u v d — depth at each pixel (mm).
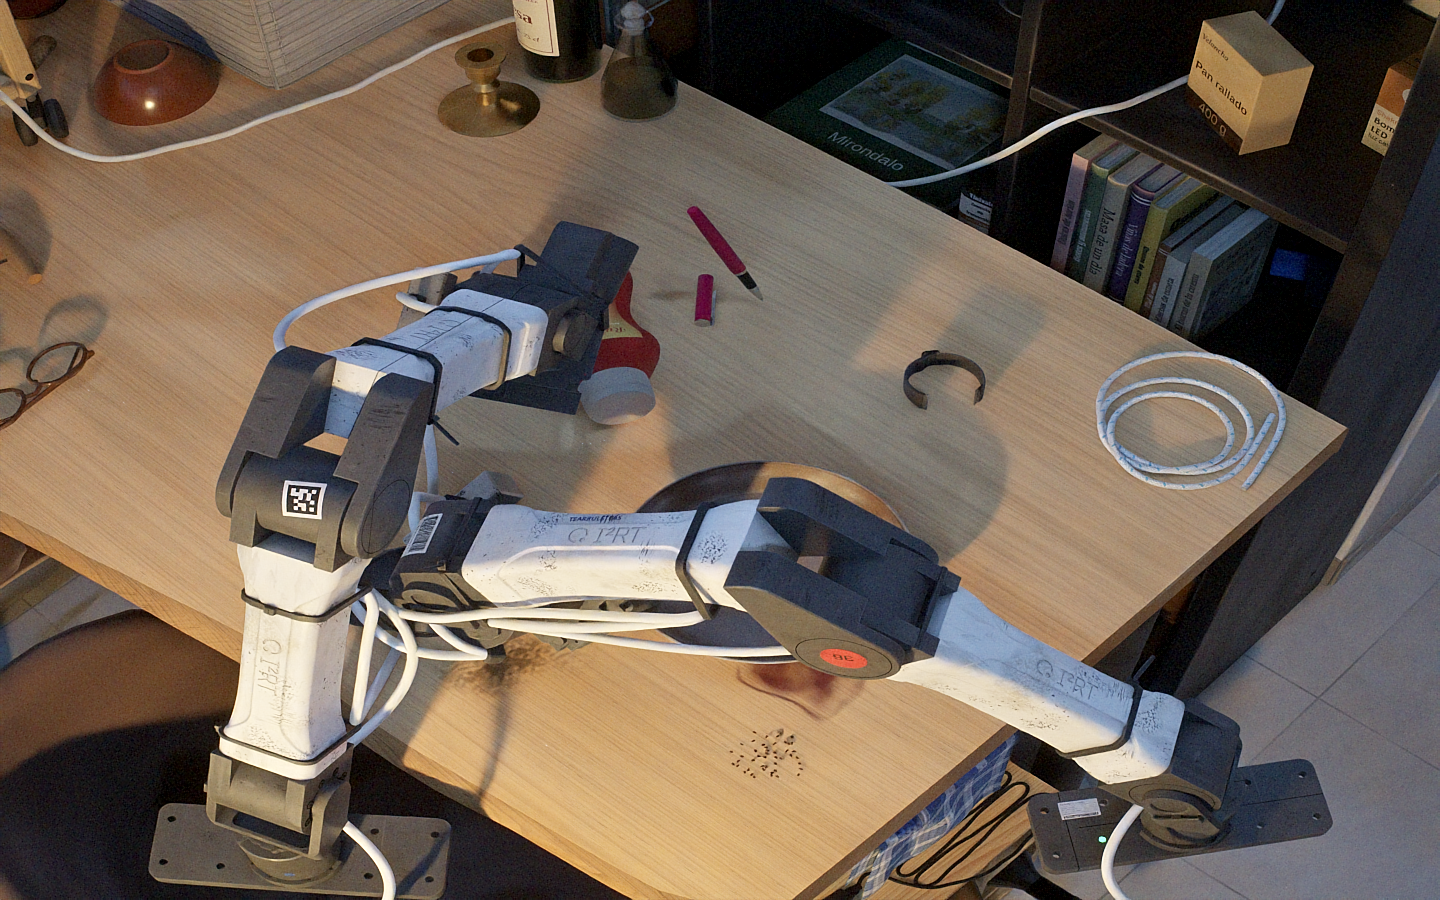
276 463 1122
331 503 1109
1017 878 2226
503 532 1210
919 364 1608
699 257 1700
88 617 2657
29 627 2646
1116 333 1648
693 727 1421
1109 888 1286
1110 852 1287
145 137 1804
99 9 1929
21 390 1597
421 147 1788
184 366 1629
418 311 1440
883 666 1148
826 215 1731
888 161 2043
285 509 1116
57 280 1692
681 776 1396
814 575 1117
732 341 1642
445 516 1241
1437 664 2606
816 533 1146
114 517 1534
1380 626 2645
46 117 1774
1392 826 2455
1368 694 2579
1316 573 2586
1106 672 1979
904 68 2135
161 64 1788
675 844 1363
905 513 1536
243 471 1121
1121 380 1617
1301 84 1592
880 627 1133
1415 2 1792
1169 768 1228
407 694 1437
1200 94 1672
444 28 1895
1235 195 1645
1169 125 1683
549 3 1731
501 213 1734
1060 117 1810
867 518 1154
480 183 1758
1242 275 1903
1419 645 2625
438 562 1206
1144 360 1624
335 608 1169
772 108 2165
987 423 1589
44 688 1515
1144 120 1686
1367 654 2617
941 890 2058
